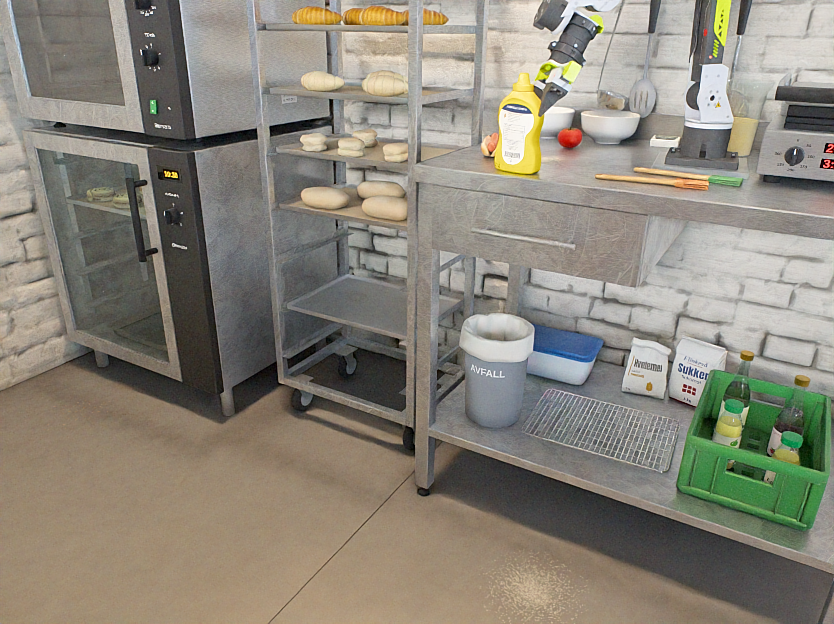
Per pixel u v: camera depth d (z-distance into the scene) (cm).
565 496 179.7
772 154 125.2
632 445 163.4
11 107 210.5
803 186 126.4
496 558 158.4
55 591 147.5
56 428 206.5
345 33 215.3
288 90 171.2
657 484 149.5
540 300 212.5
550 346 189.5
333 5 192.4
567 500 178.2
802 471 131.1
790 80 137.8
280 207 187.4
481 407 168.0
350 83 197.8
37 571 152.8
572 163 144.8
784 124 125.2
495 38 190.8
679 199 117.0
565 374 189.1
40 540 162.0
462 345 165.9
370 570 154.4
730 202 113.9
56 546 160.2
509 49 190.1
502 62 192.6
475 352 162.0
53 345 240.4
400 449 198.6
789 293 174.8
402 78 179.4
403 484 183.5
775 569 156.4
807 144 121.7
